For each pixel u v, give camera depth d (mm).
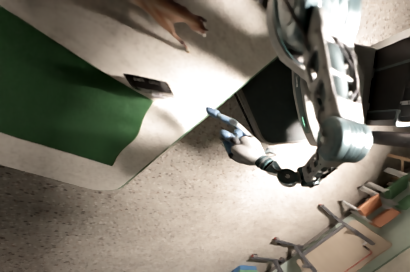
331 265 1674
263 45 372
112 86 309
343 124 234
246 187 1162
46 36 247
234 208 1245
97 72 291
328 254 1763
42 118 297
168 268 1355
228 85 391
